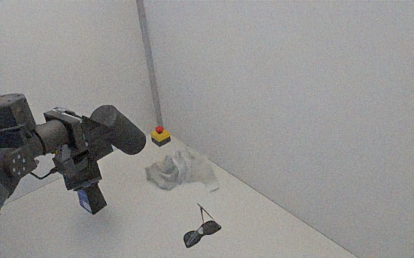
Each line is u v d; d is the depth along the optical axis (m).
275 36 0.740
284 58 0.749
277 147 0.911
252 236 0.931
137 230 0.965
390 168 0.665
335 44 0.635
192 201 1.063
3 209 1.062
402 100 0.584
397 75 0.571
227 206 1.038
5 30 0.868
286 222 0.972
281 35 0.726
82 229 0.976
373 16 0.558
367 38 0.582
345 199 0.800
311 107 0.752
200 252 0.890
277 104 0.834
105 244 0.925
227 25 0.845
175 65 1.138
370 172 0.707
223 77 0.957
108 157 1.296
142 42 1.206
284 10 0.690
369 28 0.572
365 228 0.792
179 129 1.343
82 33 1.025
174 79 1.187
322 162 0.804
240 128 1.007
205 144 1.228
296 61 0.726
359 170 0.728
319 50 0.669
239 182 1.137
